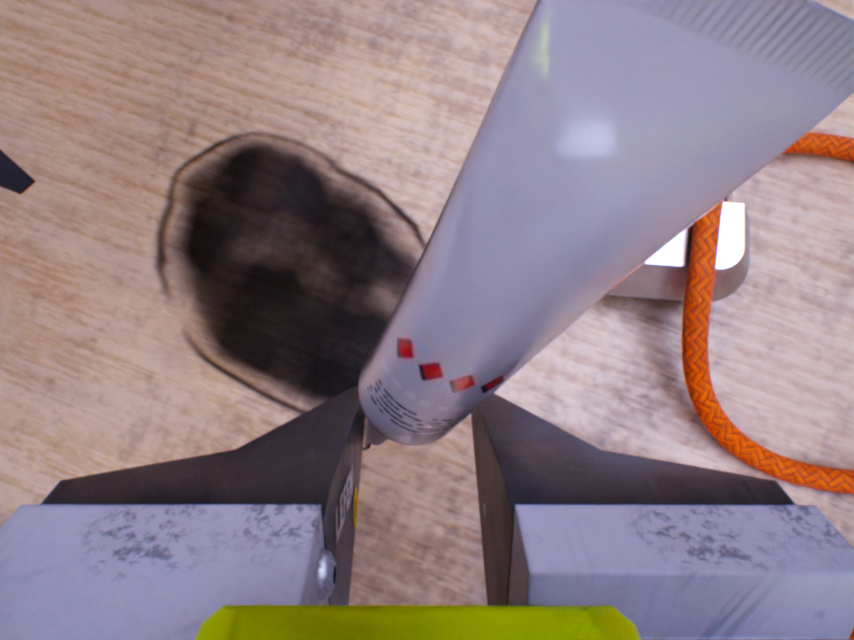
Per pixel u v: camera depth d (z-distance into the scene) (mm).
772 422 198
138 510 76
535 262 78
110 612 62
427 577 196
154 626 61
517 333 89
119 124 230
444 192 218
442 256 82
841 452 195
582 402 203
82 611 63
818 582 68
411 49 229
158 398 211
